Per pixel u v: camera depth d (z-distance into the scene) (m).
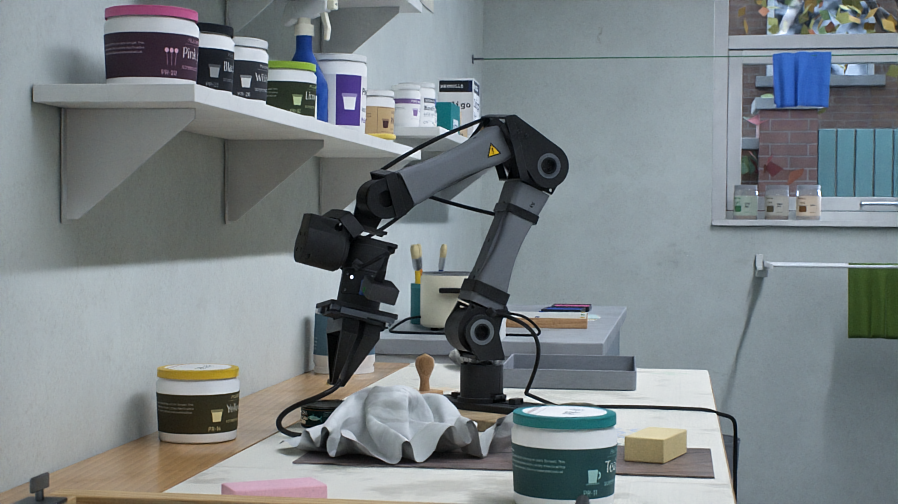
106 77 1.716
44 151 1.681
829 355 5.204
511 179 2.178
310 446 1.821
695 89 5.259
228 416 1.935
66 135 1.729
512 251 2.158
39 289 1.672
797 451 5.228
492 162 2.142
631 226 5.303
